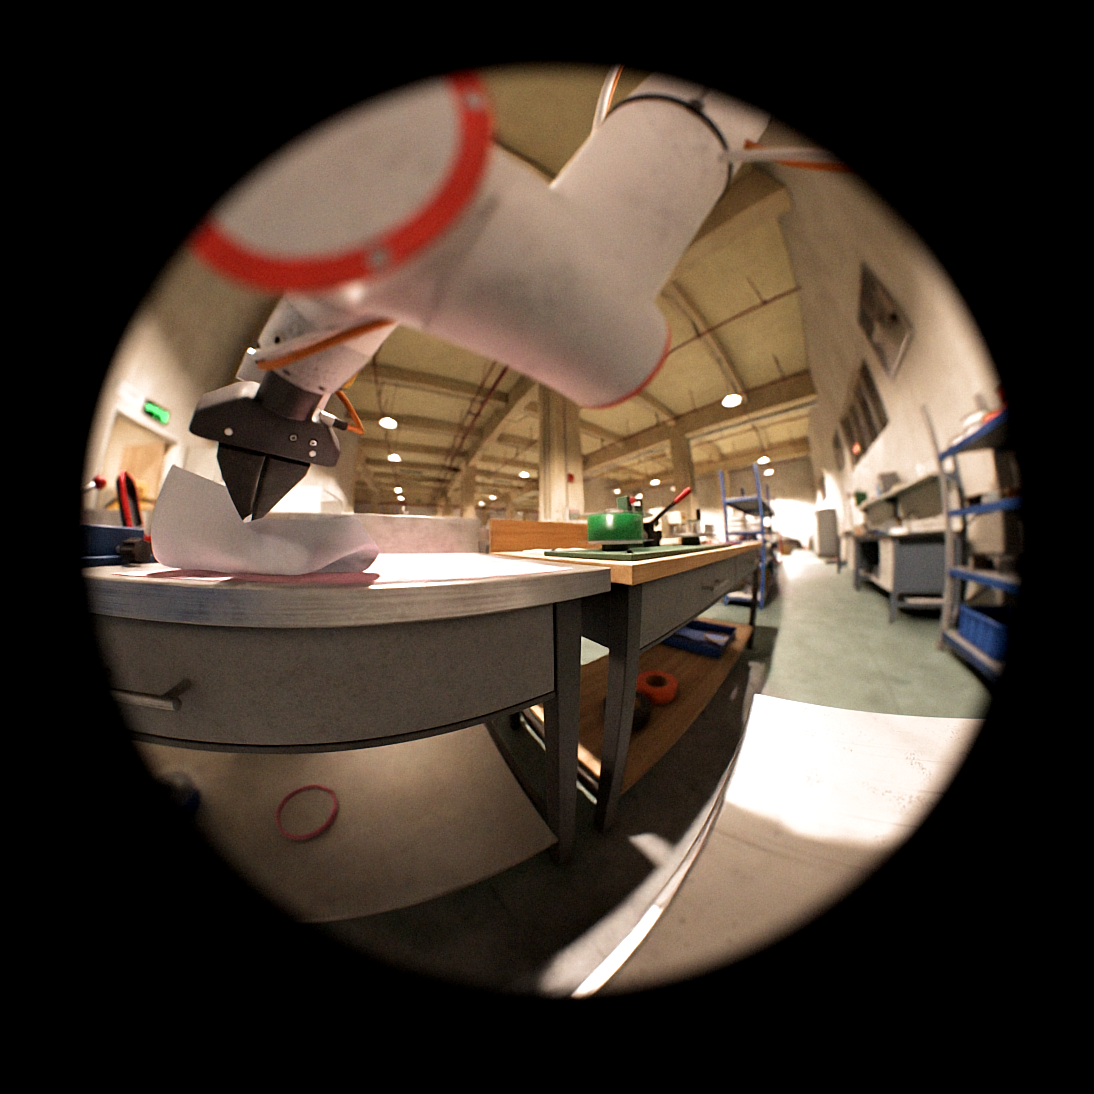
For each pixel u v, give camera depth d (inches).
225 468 3.11
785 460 403.18
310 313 2.39
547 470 191.14
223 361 39.61
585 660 59.69
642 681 32.84
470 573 10.00
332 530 5.59
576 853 11.29
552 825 11.02
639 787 19.38
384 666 6.90
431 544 30.54
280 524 4.77
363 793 10.98
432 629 8.19
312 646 5.43
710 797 15.00
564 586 10.40
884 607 41.27
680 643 46.72
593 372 3.63
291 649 4.92
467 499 496.59
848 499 132.11
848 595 66.13
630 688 14.89
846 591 71.96
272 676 4.23
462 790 14.73
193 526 2.94
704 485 600.51
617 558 16.33
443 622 8.48
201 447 42.15
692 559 18.74
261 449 3.80
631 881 7.45
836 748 2.41
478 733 23.95
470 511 499.36
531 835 10.52
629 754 19.92
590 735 24.02
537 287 2.06
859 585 73.81
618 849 11.26
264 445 3.82
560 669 11.39
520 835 10.46
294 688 4.66
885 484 53.24
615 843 12.04
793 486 391.49
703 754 22.38
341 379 4.20
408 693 7.24
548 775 11.75
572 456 190.16
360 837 6.56
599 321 2.69
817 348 106.47
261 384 2.93
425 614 6.99
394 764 15.96
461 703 8.42
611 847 11.62
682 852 9.26
